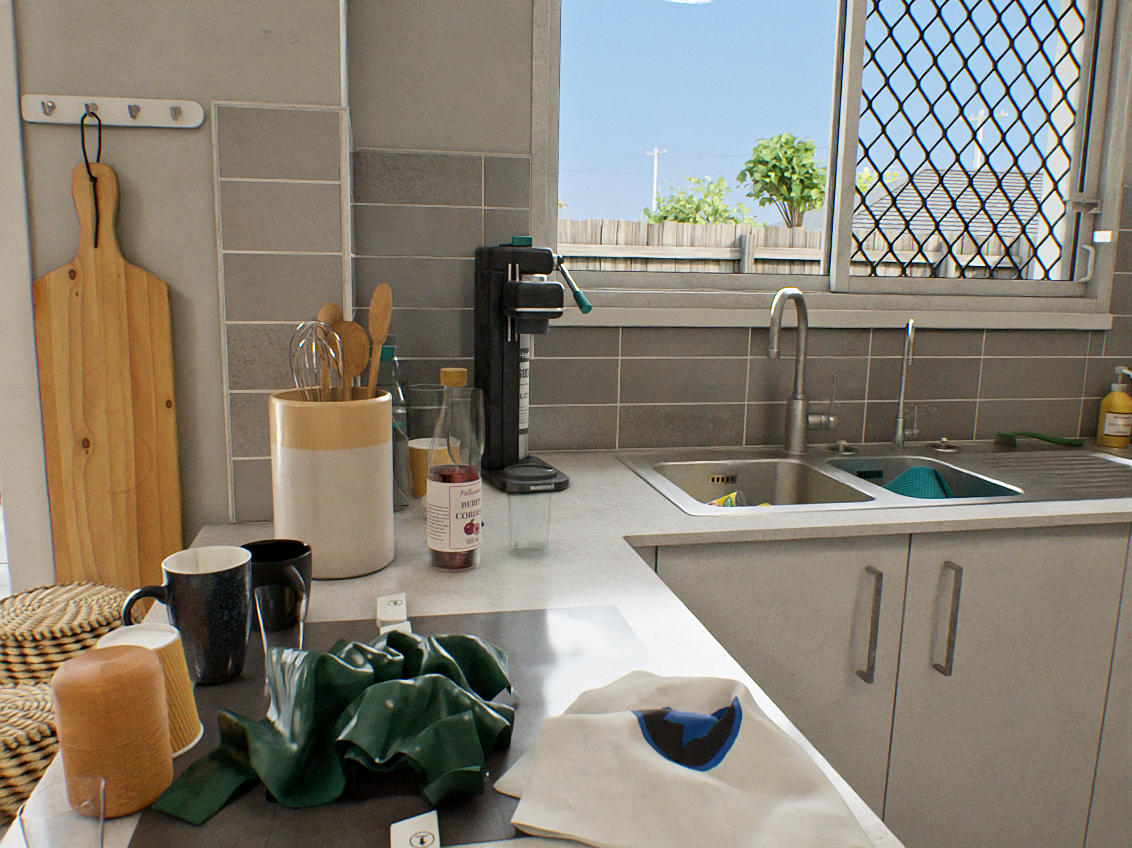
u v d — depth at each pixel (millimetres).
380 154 1787
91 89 1246
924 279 2121
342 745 666
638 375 1978
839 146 2041
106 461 1308
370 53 1757
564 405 1957
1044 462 1970
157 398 1307
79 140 1255
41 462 1310
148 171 1280
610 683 871
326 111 1308
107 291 1268
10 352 1275
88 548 1325
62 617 1074
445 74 1792
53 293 1254
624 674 895
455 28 1780
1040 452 2060
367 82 1765
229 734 722
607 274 2000
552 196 1945
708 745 722
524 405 1741
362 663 742
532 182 1861
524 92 1829
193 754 733
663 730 725
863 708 1537
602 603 1088
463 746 693
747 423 2051
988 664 1575
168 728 678
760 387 2042
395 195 1807
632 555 1272
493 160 1833
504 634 988
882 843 635
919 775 1588
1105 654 1625
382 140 1790
